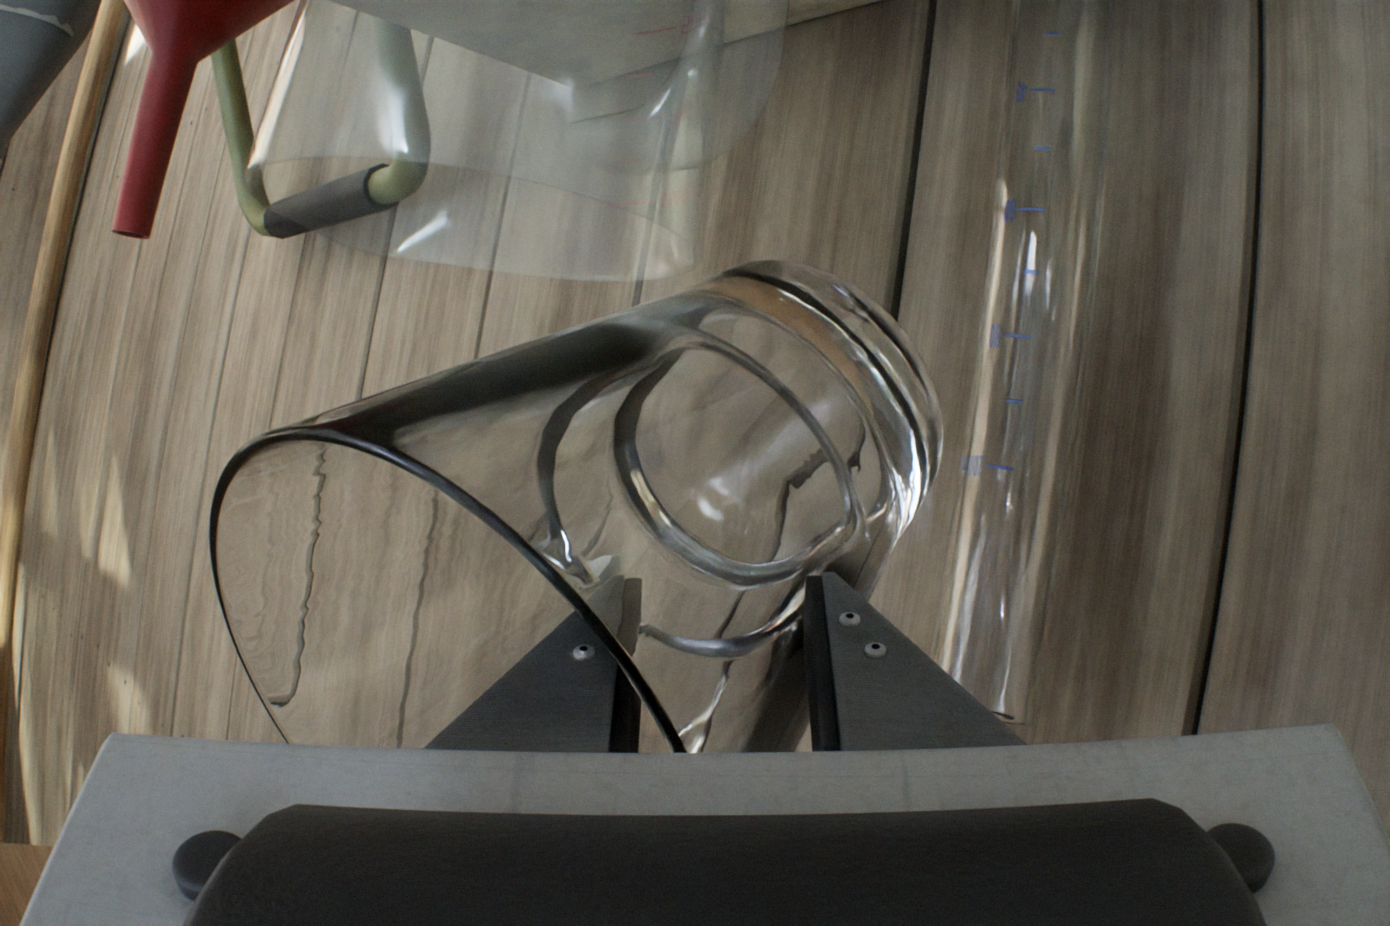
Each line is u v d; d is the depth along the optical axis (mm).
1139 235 359
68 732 1327
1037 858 57
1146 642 338
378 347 762
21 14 264
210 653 933
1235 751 89
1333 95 309
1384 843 79
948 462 406
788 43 499
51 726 1413
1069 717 354
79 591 1346
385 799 88
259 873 56
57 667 1410
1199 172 344
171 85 411
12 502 1121
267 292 947
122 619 1167
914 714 130
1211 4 345
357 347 785
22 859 443
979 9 421
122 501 1228
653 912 54
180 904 78
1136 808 63
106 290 1467
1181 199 349
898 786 88
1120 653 344
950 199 421
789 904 54
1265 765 87
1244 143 333
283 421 870
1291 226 318
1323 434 304
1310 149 315
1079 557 361
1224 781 86
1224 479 327
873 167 451
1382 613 283
